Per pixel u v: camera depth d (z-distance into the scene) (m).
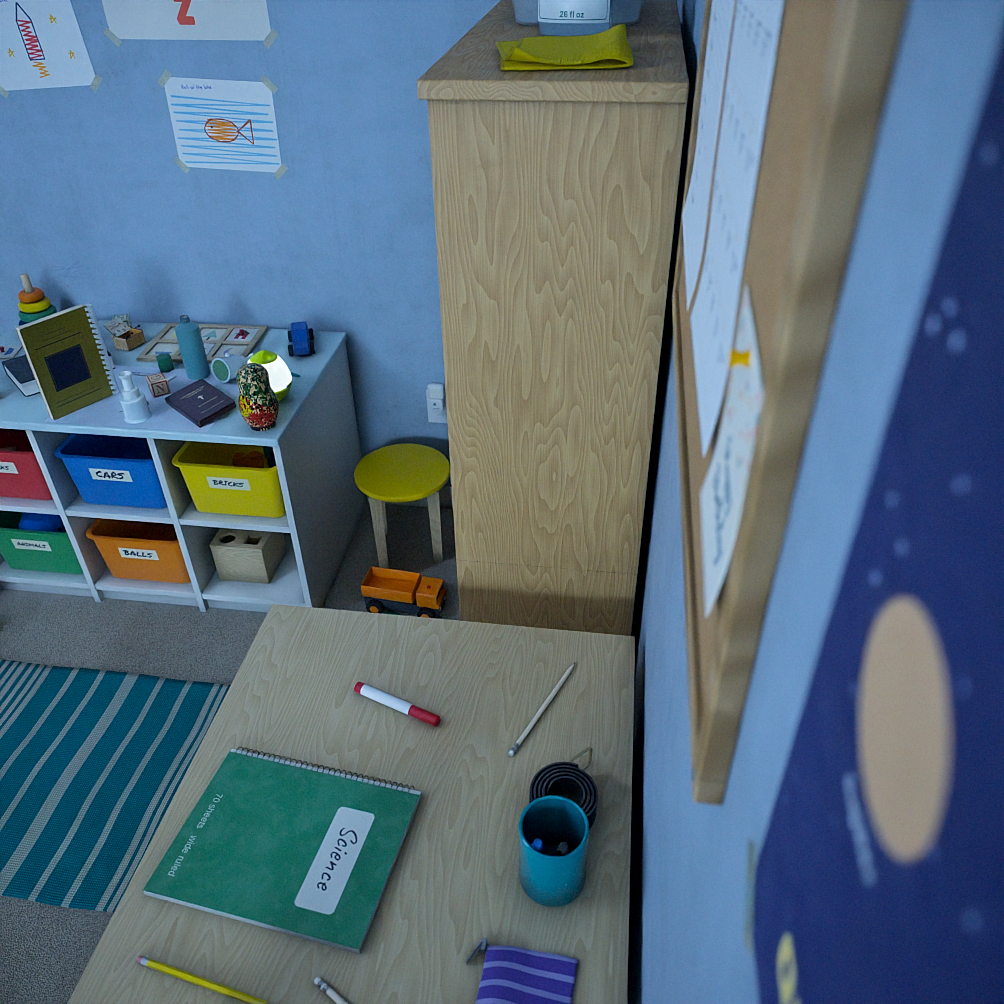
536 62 1.029
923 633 0.193
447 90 0.992
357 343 2.516
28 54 2.159
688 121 1.181
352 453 2.642
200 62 2.112
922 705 0.191
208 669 2.272
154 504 2.272
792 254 0.296
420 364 2.528
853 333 0.271
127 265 2.471
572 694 1.224
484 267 1.121
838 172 0.266
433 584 2.380
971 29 0.193
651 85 0.959
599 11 1.168
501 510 1.357
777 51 0.393
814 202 0.272
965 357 0.181
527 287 1.129
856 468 0.257
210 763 1.140
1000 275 0.167
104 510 2.283
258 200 2.300
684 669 0.711
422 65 2.045
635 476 1.283
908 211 0.227
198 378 2.253
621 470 1.280
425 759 1.139
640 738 1.264
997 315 0.167
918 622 0.197
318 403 2.306
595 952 0.935
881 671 0.220
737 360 0.397
